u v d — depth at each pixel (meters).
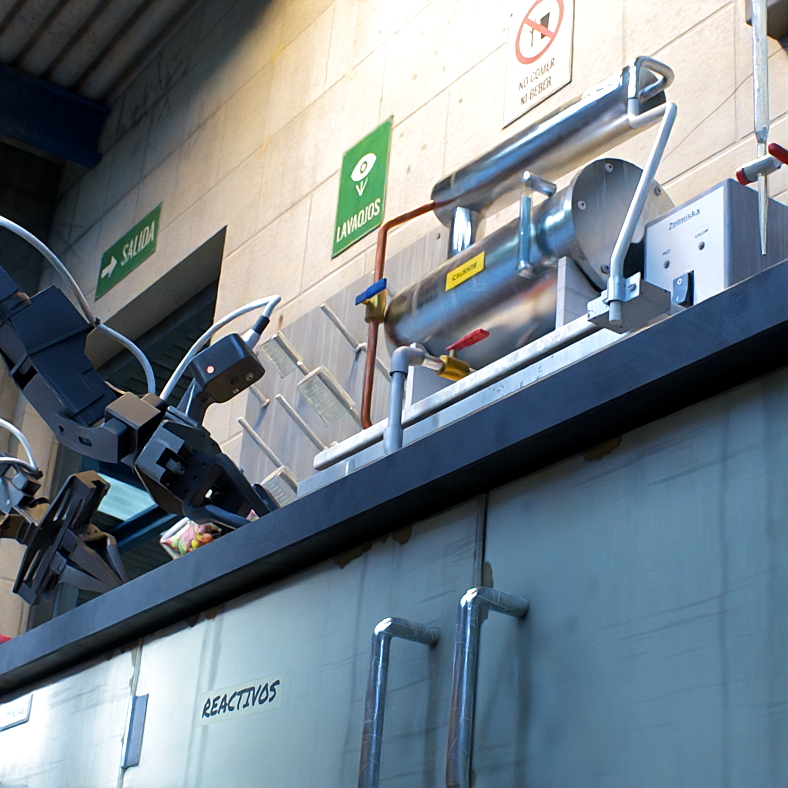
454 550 0.831
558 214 1.675
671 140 1.917
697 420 0.701
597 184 1.677
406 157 2.486
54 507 1.606
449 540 0.838
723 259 1.547
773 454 0.655
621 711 0.686
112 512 6.072
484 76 2.353
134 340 3.519
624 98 1.724
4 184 3.973
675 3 1.995
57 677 1.245
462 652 0.735
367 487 0.885
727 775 0.623
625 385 0.718
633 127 1.625
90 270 3.636
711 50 1.903
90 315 1.279
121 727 1.116
